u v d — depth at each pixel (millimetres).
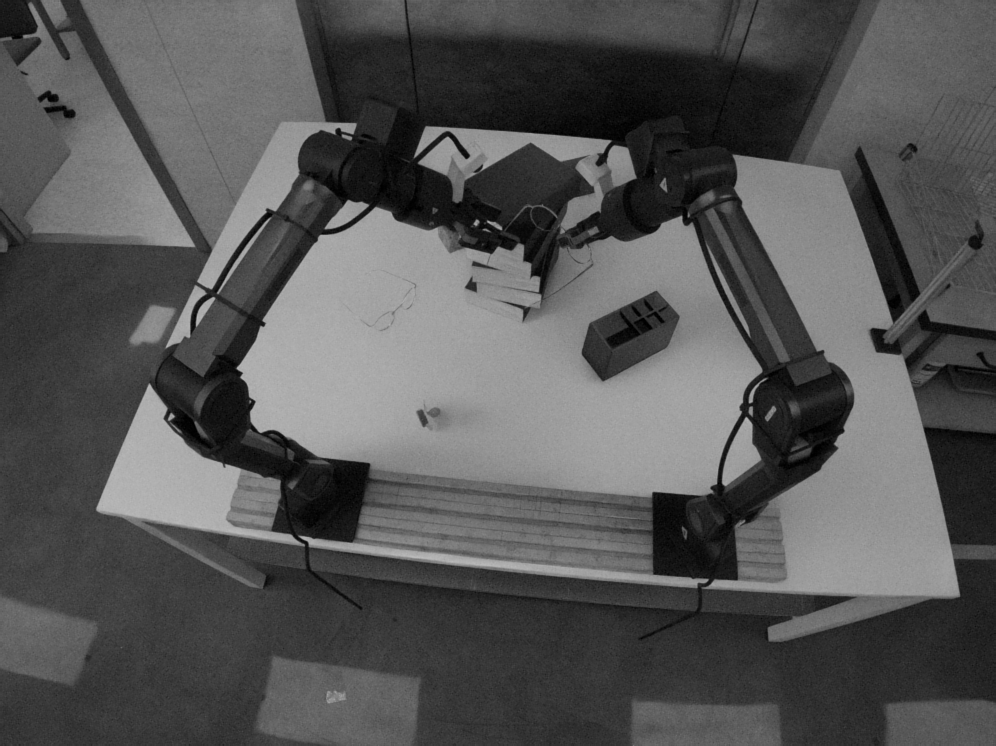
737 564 883
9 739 1351
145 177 2542
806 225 1325
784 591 895
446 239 1235
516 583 1406
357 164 561
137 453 1008
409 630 1559
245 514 913
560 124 1749
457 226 706
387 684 1485
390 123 596
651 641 1545
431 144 616
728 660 1514
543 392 1080
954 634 1521
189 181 1953
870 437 1034
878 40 1261
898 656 1499
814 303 1200
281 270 555
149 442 1020
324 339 1139
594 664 1515
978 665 1469
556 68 1584
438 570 1421
